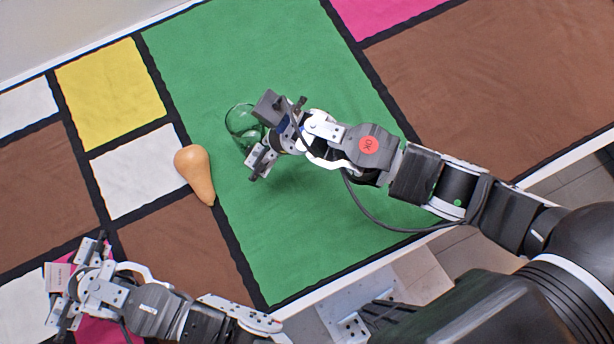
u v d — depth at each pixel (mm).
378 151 536
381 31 893
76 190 803
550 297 321
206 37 898
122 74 877
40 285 751
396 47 881
